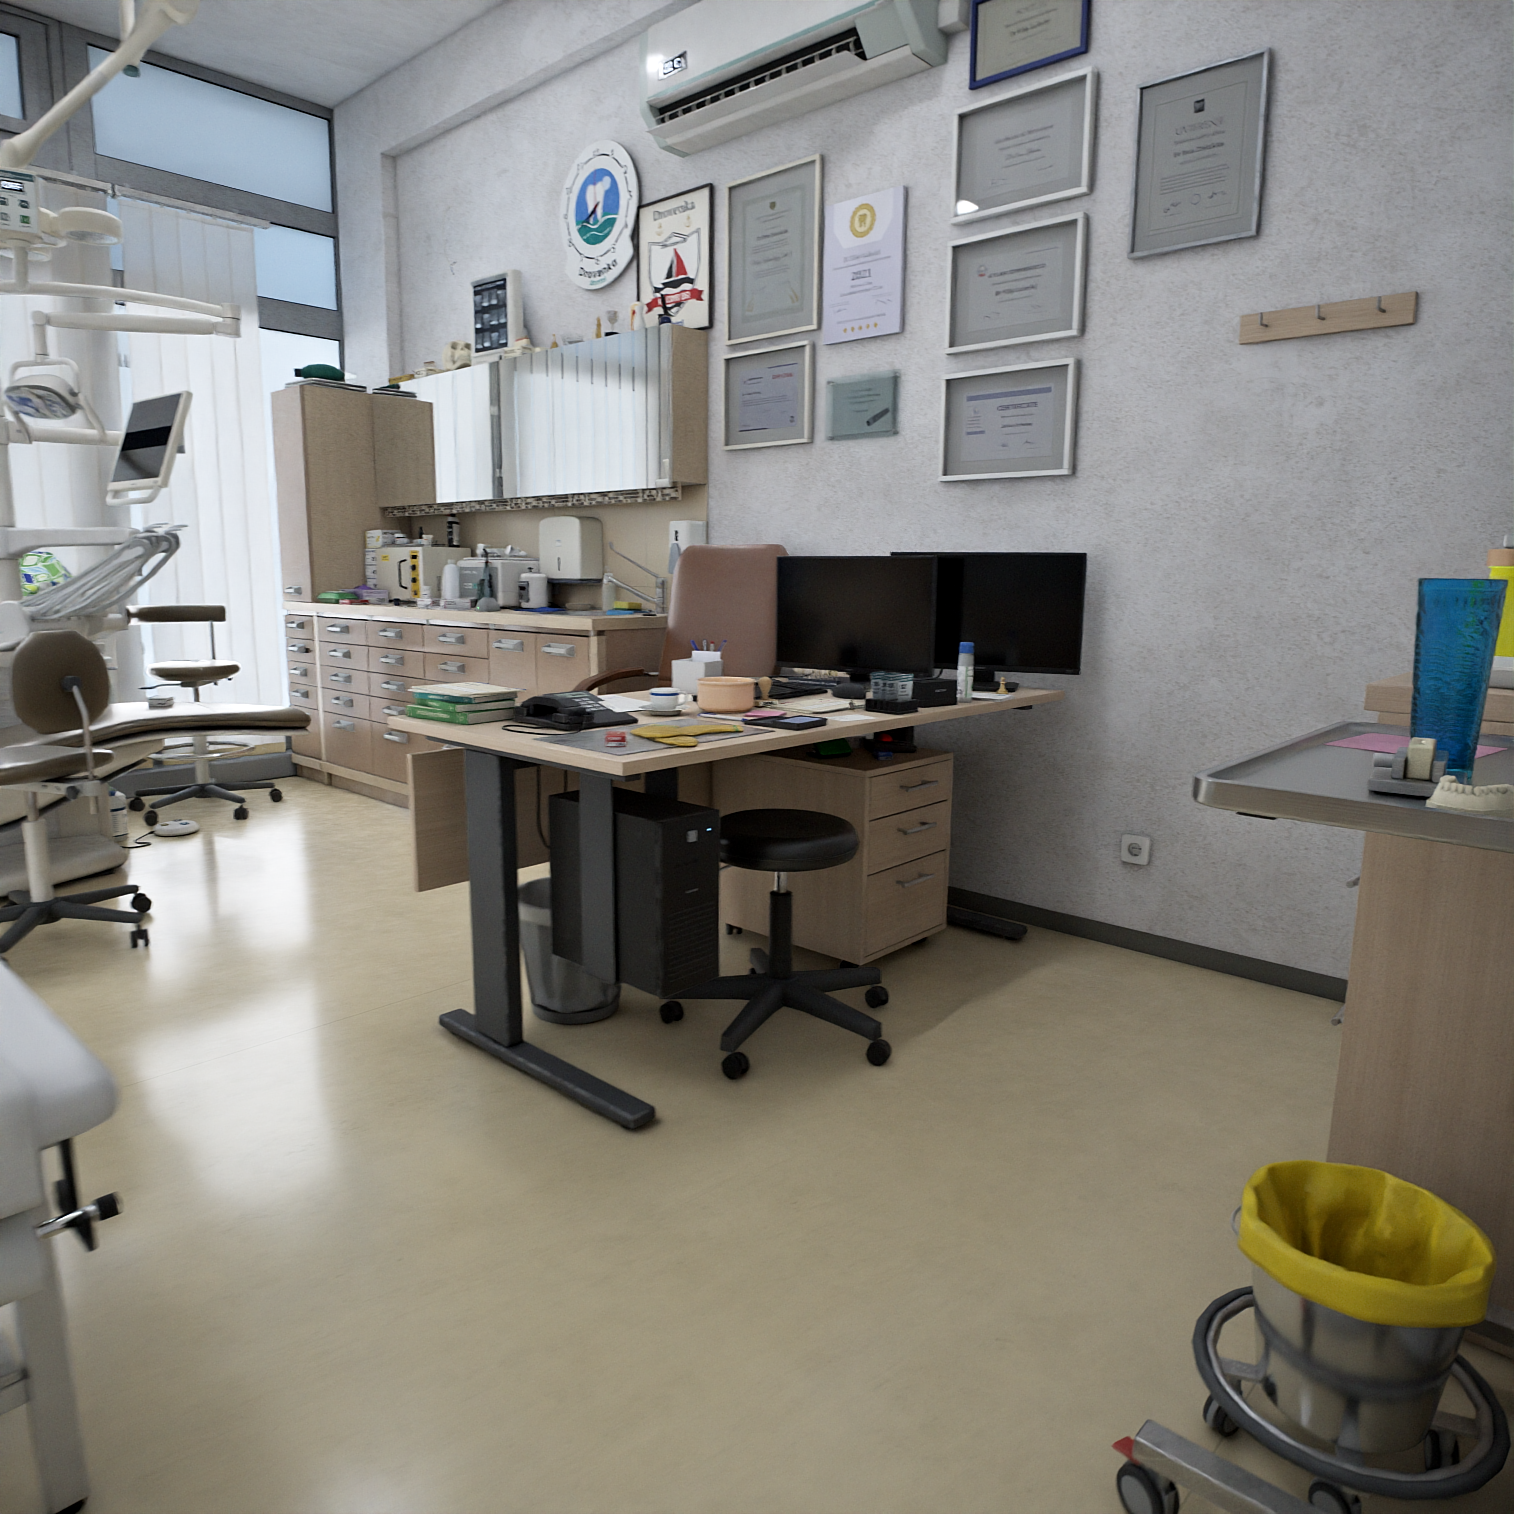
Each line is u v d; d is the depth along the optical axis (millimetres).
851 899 2753
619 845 2062
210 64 4826
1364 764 1165
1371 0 2365
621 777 1915
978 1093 2190
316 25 4479
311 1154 1930
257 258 5156
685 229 3856
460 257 4835
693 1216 1760
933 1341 1475
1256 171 2551
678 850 2014
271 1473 1239
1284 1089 2213
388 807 4763
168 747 4688
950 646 3055
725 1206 1789
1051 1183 1865
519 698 3994
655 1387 1385
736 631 3587
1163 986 2771
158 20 3221
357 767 4943
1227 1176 1889
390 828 4377
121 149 4667
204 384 4917
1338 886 2651
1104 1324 1510
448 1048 2370
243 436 5086
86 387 4560
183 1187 1818
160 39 4589
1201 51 2622
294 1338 1463
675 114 3637
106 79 3179
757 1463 1266
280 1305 1529
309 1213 1752
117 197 4552
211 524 5022
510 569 4400
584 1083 2133
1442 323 2356
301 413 4905
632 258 4079
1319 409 2548
